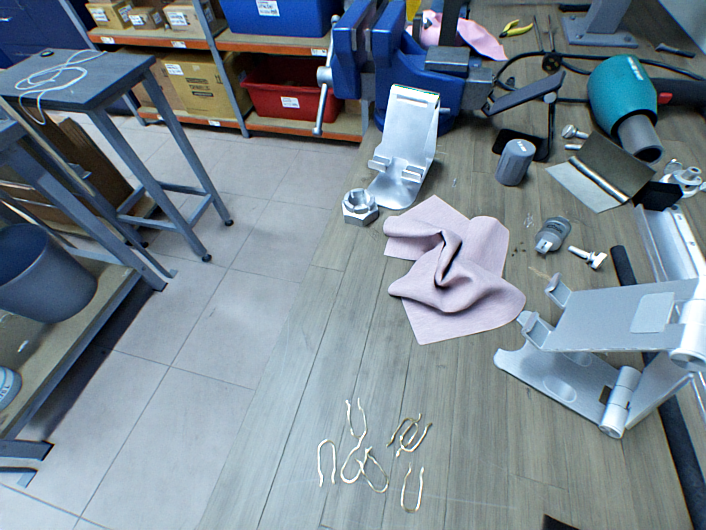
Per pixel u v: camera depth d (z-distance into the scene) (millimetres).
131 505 974
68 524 952
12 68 1011
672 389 186
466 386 286
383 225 406
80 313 1155
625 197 402
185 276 1477
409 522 232
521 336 311
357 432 268
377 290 349
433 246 367
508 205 417
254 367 1211
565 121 524
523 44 708
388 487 245
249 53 2029
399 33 456
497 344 308
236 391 1161
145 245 1592
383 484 246
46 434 1103
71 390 1189
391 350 309
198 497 978
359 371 298
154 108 2185
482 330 315
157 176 1930
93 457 1055
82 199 1538
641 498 234
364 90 508
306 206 1717
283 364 305
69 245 1464
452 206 420
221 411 1123
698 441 253
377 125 533
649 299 202
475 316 325
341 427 271
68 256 1101
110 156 2077
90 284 1181
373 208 400
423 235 341
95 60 1017
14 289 946
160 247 1590
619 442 255
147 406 1144
